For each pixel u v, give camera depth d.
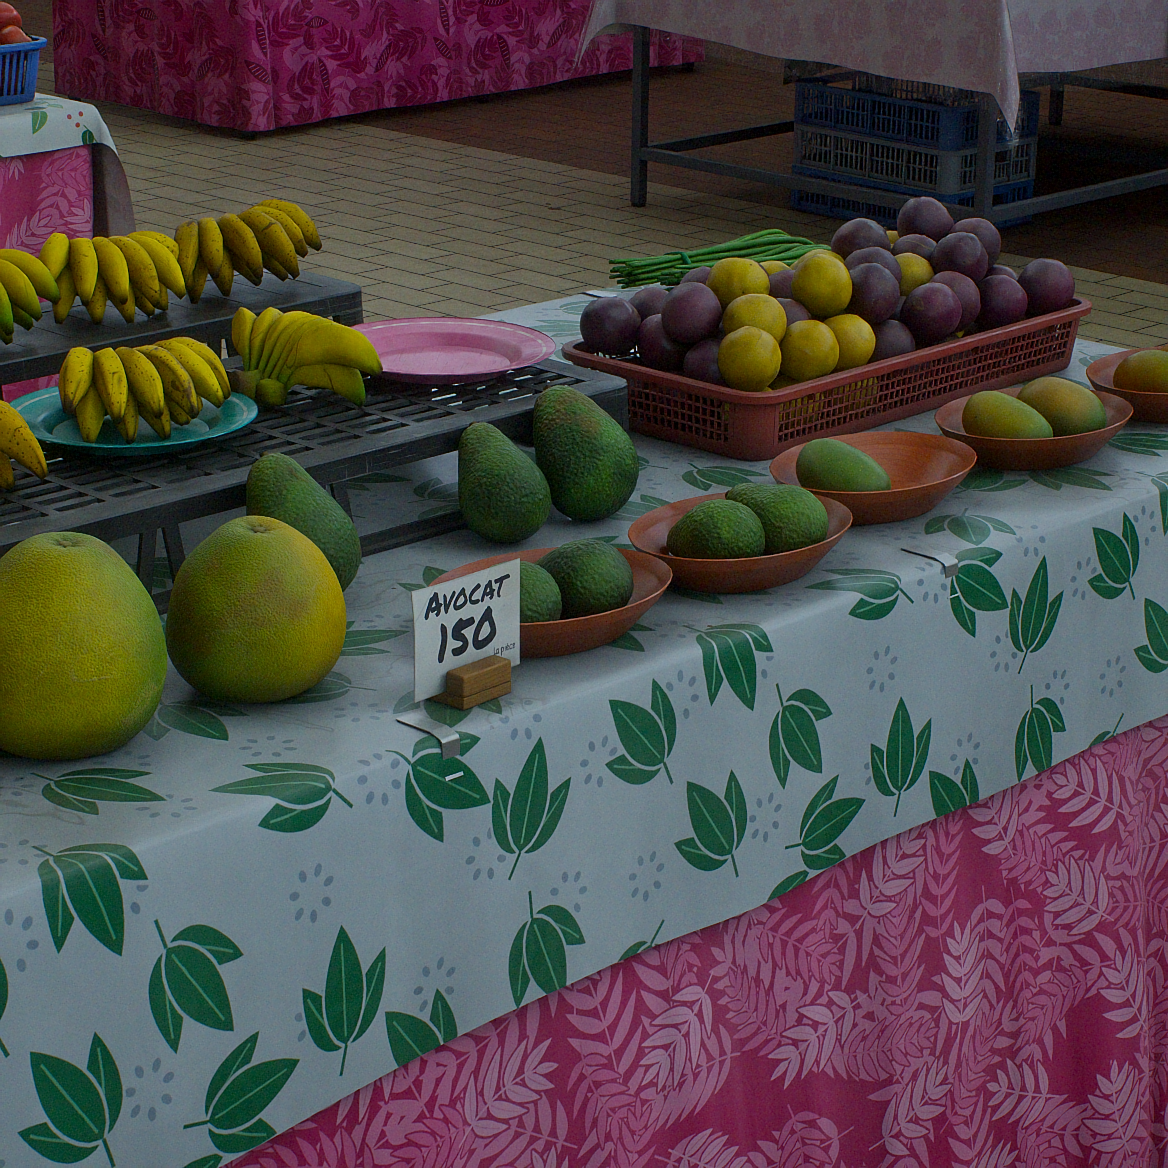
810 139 8.567
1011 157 8.283
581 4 10.384
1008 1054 2.934
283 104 9.527
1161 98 9.624
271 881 2.152
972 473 2.943
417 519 2.776
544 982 2.384
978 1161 2.927
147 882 2.069
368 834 2.216
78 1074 2.051
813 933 2.670
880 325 3.113
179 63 9.601
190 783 2.167
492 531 2.678
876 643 2.620
